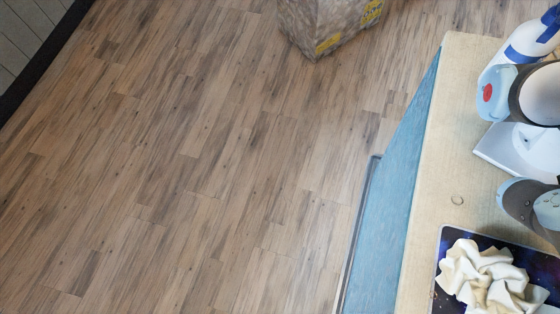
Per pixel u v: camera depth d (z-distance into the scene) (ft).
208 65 6.561
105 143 5.970
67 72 6.597
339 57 6.522
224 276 5.025
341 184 5.516
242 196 5.496
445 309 2.053
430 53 6.470
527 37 2.198
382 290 2.519
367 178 5.531
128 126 6.088
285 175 5.612
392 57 6.471
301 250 5.129
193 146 5.887
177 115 6.145
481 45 2.805
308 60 6.523
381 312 2.378
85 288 5.043
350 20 6.187
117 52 6.753
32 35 6.245
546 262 2.143
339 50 6.586
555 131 2.174
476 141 2.476
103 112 6.221
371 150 5.735
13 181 5.749
